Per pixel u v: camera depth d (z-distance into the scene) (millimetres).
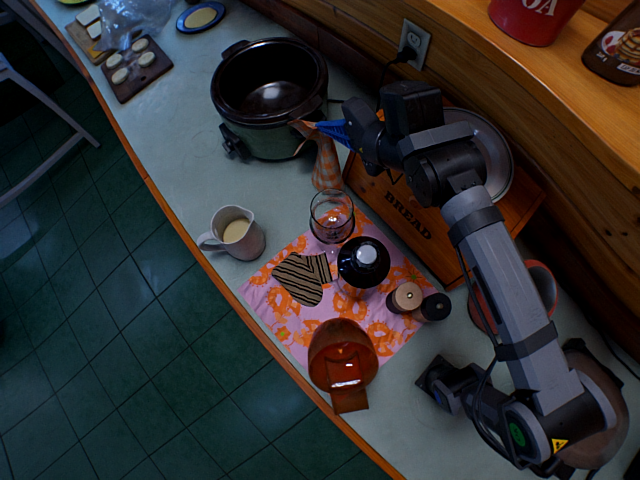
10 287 1624
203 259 721
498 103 550
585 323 643
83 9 1055
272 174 776
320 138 672
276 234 733
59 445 1357
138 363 1493
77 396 1430
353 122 446
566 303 661
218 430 1395
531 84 295
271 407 1431
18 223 1757
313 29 822
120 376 1470
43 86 2123
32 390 1441
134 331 1544
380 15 619
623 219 451
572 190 521
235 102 749
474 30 305
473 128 576
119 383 1458
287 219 743
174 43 943
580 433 215
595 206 490
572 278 641
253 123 611
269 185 768
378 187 660
